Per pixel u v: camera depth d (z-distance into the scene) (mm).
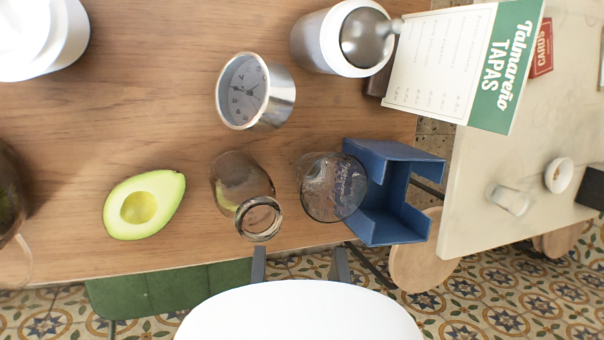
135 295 705
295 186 455
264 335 75
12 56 199
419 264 1036
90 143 343
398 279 1017
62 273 365
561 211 762
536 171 673
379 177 381
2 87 294
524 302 1173
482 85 311
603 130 749
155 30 339
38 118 316
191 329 83
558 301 1180
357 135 471
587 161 752
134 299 708
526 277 1335
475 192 611
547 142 662
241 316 80
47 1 203
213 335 78
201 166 398
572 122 682
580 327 1037
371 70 315
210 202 415
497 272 1366
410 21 416
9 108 302
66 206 349
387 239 419
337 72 324
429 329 1028
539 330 1028
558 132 669
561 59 612
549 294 1222
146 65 345
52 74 311
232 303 85
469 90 325
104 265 383
